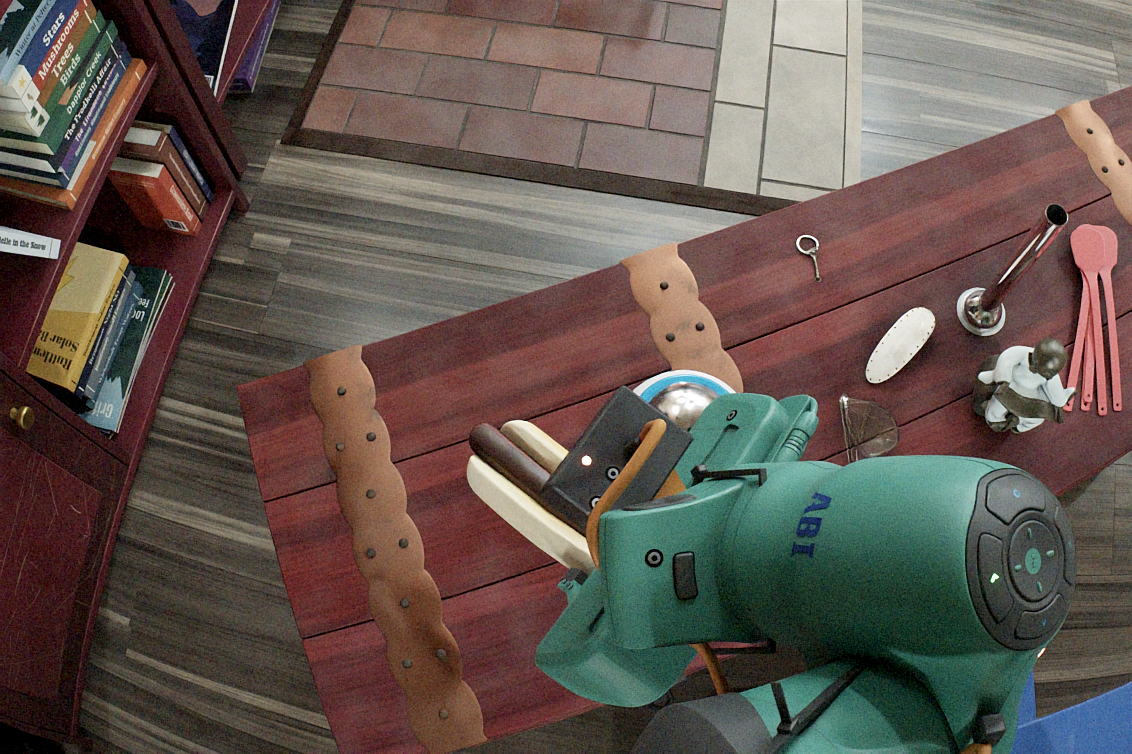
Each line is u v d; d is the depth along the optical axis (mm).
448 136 1623
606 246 1523
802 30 1750
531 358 868
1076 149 991
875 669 331
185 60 1332
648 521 397
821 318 887
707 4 1784
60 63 1013
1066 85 1704
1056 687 1120
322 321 1453
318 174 1598
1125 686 656
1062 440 813
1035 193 960
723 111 1648
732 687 1161
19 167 1064
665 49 1723
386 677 713
